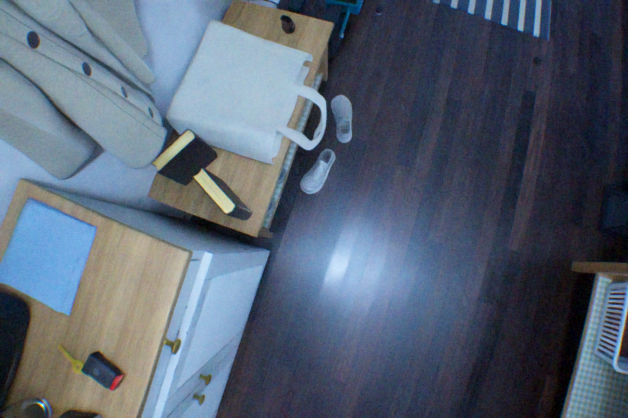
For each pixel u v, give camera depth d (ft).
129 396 1.741
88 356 1.785
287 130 3.866
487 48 5.794
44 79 1.520
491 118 5.524
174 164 3.227
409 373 4.730
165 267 1.901
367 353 4.800
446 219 5.197
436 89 5.625
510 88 5.636
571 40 5.850
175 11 3.275
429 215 5.211
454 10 5.944
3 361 1.603
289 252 5.108
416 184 5.308
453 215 5.209
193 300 2.341
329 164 5.268
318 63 4.081
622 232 5.000
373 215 5.216
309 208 5.240
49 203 1.974
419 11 5.933
